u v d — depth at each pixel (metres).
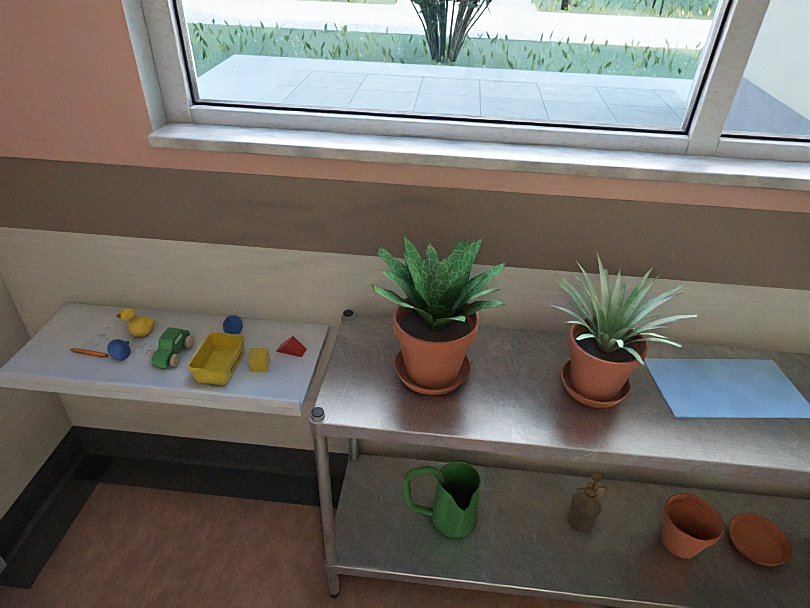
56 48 0.954
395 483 1.388
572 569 1.222
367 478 1.398
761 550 1.265
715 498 1.379
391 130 1.036
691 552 1.221
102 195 1.114
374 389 1.008
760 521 1.316
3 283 1.276
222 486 1.540
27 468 1.403
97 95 0.995
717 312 1.126
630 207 1.014
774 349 1.165
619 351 0.961
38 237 1.192
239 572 1.347
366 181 1.039
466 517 1.213
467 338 0.926
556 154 0.984
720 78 0.927
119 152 1.057
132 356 1.149
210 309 1.261
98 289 1.261
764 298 1.096
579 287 1.125
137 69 0.961
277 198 1.077
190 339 1.165
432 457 1.486
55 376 1.068
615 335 0.914
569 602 1.312
